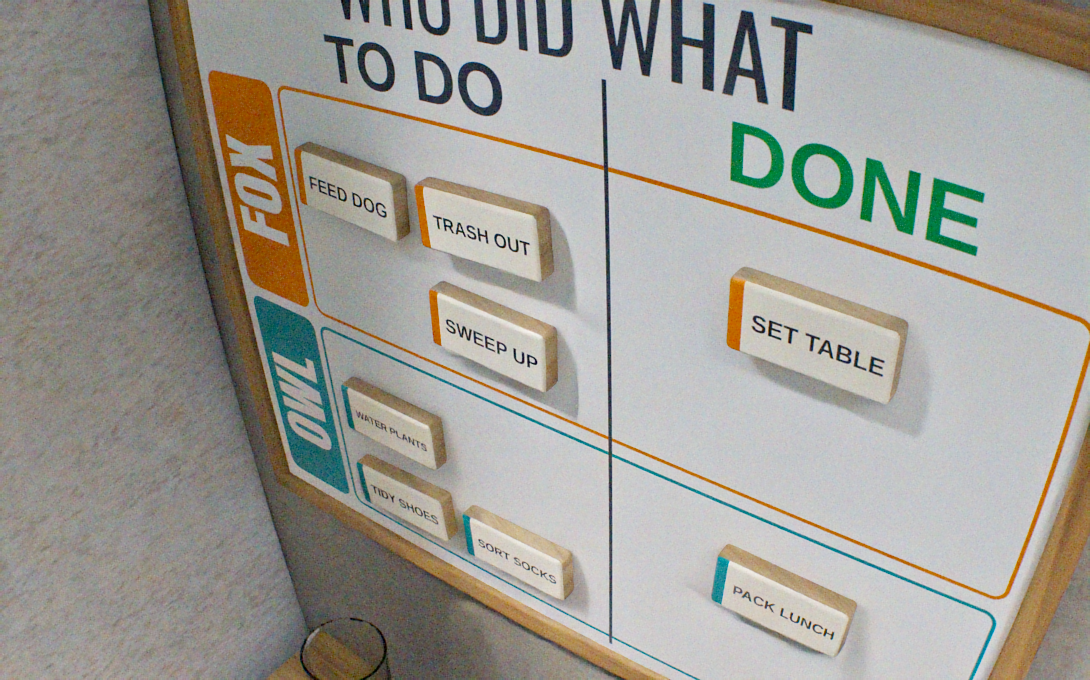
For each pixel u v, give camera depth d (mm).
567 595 611
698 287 444
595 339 499
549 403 545
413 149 511
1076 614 413
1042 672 441
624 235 455
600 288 480
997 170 330
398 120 507
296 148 551
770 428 458
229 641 883
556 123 446
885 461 425
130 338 699
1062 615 418
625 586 586
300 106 549
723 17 369
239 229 651
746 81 377
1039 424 366
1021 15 290
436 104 485
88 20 584
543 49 429
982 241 347
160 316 716
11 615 667
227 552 849
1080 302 331
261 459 842
